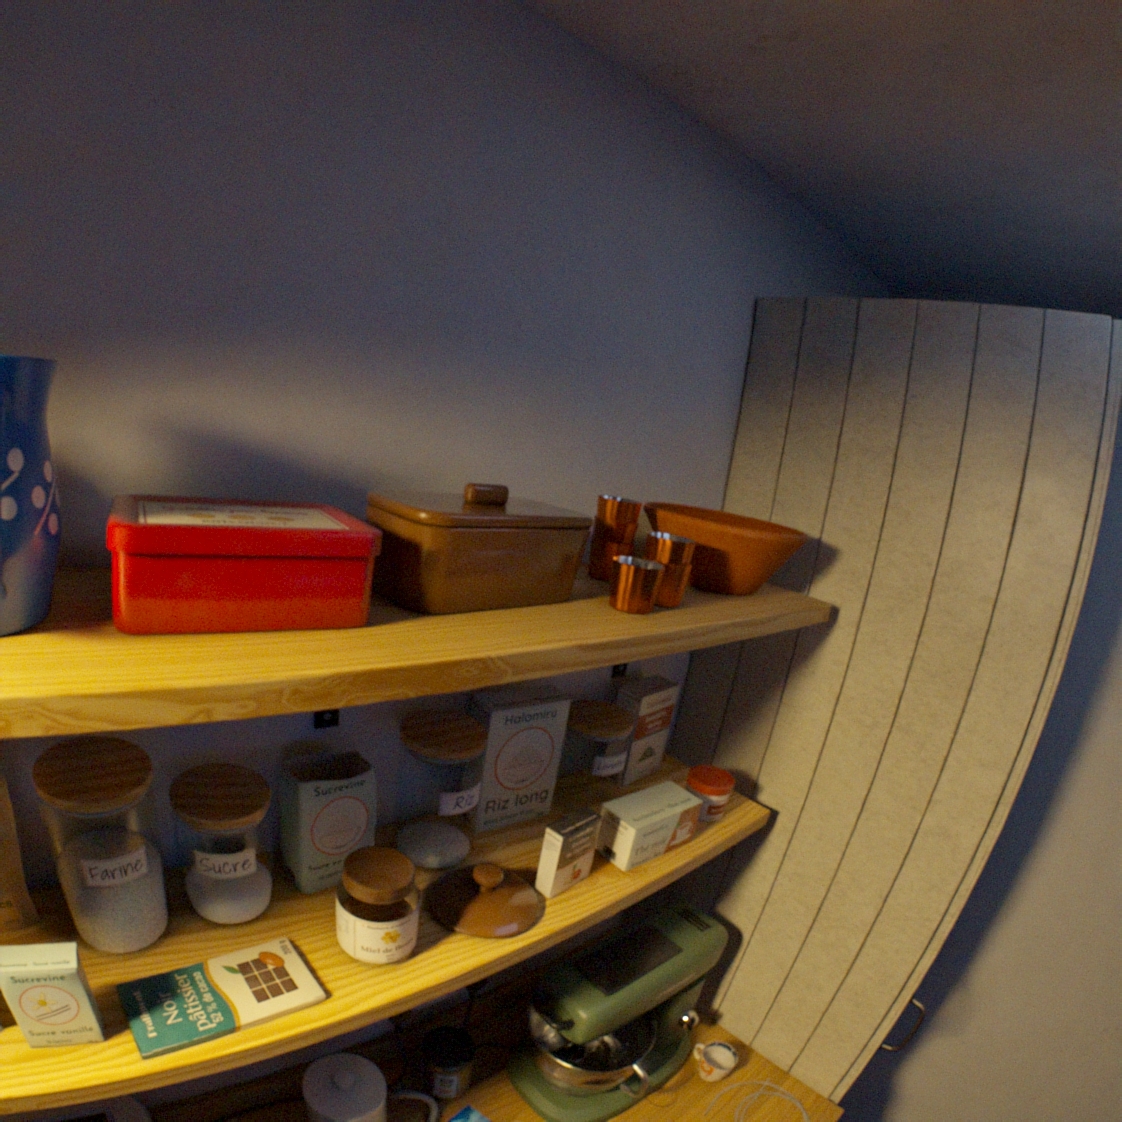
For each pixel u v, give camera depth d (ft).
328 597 1.425
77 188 1.240
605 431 2.753
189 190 1.449
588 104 2.247
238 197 1.549
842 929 2.767
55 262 1.265
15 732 0.815
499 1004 3.229
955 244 3.249
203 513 1.387
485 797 2.478
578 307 2.487
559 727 2.633
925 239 3.334
